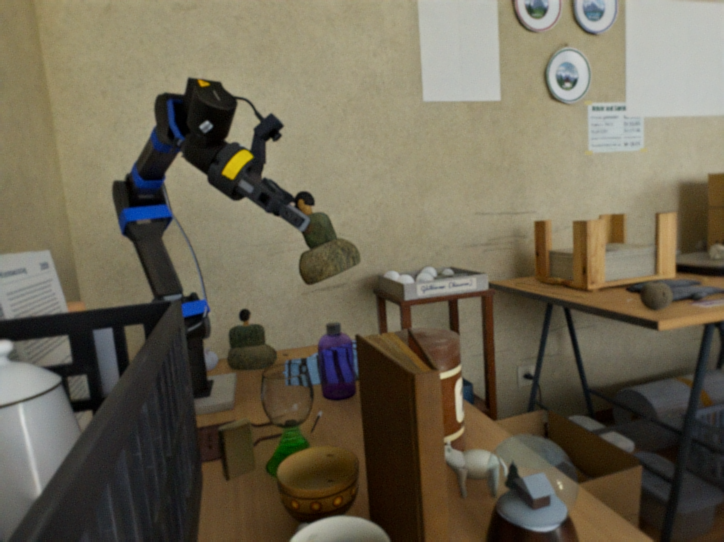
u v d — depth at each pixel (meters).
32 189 1.273
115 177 1.558
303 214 0.639
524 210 1.995
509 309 2.027
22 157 1.232
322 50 1.697
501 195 1.958
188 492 0.460
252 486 0.576
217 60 1.606
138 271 1.608
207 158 0.664
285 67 1.669
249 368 1.020
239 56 1.623
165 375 0.410
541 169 1.997
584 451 1.418
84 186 1.536
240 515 0.521
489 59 1.876
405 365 0.374
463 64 1.848
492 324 1.500
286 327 1.769
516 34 1.899
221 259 1.678
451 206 1.901
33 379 0.338
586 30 1.985
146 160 0.803
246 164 0.656
